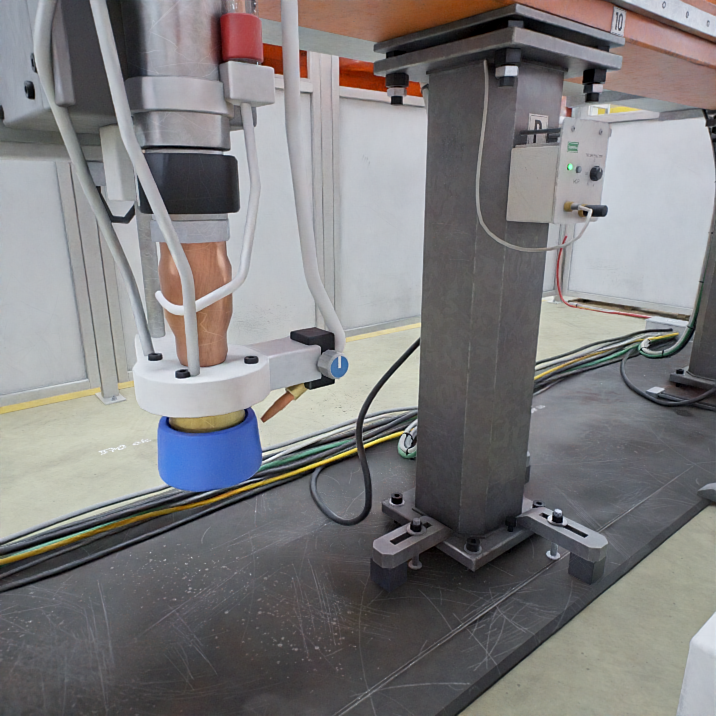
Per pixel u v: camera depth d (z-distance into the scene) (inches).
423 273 47.74
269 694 37.23
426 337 48.86
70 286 83.95
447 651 40.68
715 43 52.33
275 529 55.02
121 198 12.45
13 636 42.07
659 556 52.53
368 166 113.50
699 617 45.16
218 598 45.83
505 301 44.33
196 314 11.18
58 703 36.65
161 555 51.16
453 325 46.17
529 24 36.86
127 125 9.27
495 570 49.25
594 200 41.53
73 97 9.25
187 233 10.60
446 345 47.19
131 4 9.59
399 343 123.75
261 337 106.68
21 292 80.16
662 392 89.99
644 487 63.00
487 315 44.38
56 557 50.92
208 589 46.85
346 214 112.72
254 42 10.20
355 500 60.14
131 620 43.54
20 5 9.96
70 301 84.41
